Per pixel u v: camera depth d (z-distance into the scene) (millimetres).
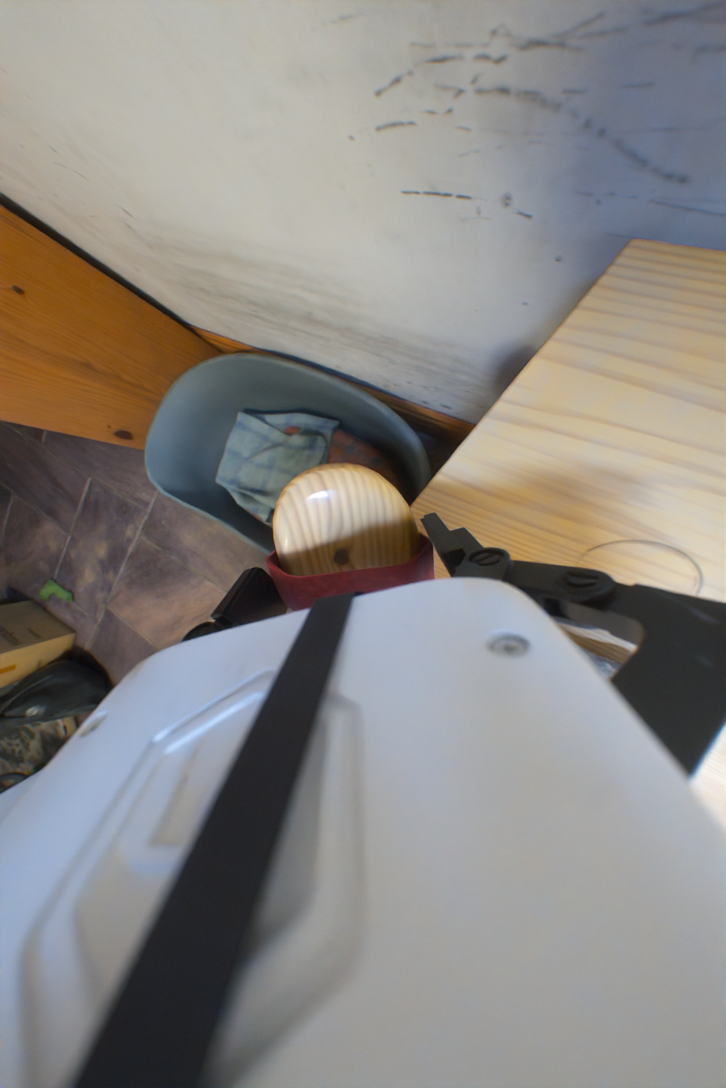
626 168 133
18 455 1517
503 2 105
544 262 193
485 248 201
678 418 142
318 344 521
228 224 298
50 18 177
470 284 238
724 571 143
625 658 162
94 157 286
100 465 1289
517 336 274
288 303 414
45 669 1353
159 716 52
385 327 362
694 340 137
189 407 810
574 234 169
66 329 615
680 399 141
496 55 117
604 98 116
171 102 196
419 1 113
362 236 238
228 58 158
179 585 1207
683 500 145
